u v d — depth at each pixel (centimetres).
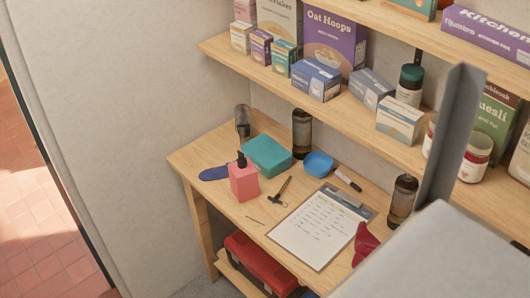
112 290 225.3
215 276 226.2
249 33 142.9
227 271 211.4
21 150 314.7
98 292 224.1
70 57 126.4
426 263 41.4
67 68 127.4
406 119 107.2
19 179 290.7
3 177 292.6
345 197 152.2
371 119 119.9
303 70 126.2
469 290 38.6
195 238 215.3
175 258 211.8
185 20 150.3
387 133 114.4
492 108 96.6
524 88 72.8
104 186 160.2
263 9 143.0
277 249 138.8
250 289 203.6
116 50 137.0
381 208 149.6
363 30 121.3
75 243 248.9
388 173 151.0
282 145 175.3
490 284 38.9
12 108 358.6
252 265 193.1
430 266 41.1
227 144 176.8
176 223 199.9
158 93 158.0
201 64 165.5
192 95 170.0
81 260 239.7
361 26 119.6
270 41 136.9
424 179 54.9
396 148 111.0
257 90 187.5
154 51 147.8
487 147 93.4
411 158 108.1
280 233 143.0
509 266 40.5
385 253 42.8
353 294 39.6
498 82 76.4
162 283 214.1
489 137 95.9
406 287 39.5
